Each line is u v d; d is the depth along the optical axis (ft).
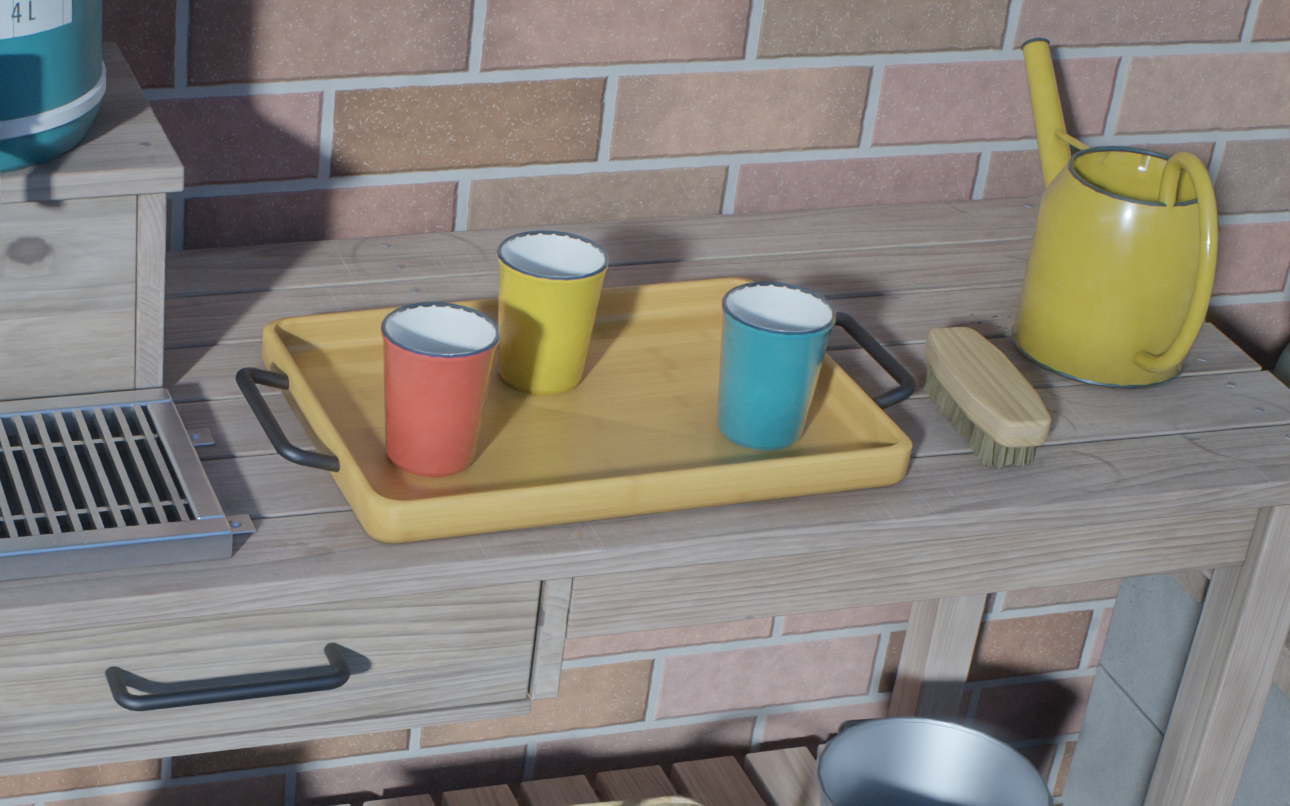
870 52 6.965
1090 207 6.136
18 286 5.775
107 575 5.392
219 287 6.526
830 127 7.075
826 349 6.434
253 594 5.407
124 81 6.055
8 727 5.599
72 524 5.429
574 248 6.076
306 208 6.804
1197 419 6.229
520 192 6.944
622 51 6.769
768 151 7.069
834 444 5.972
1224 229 7.643
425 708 5.877
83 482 5.565
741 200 7.142
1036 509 5.841
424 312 5.736
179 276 6.566
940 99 7.112
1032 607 8.357
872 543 5.772
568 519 5.635
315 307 6.460
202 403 6.021
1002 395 5.949
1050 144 6.643
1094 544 6.123
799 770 8.156
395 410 5.677
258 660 5.670
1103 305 6.206
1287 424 6.260
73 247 5.753
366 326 6.236
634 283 6.670
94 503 5.496
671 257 6.813
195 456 5.674
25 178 5.582
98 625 5.350
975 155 7.254
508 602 5.758
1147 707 7.868
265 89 6.569
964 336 6.191
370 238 6.810
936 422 6.137
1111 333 6.240
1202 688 6.544
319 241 6.779
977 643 8.387
